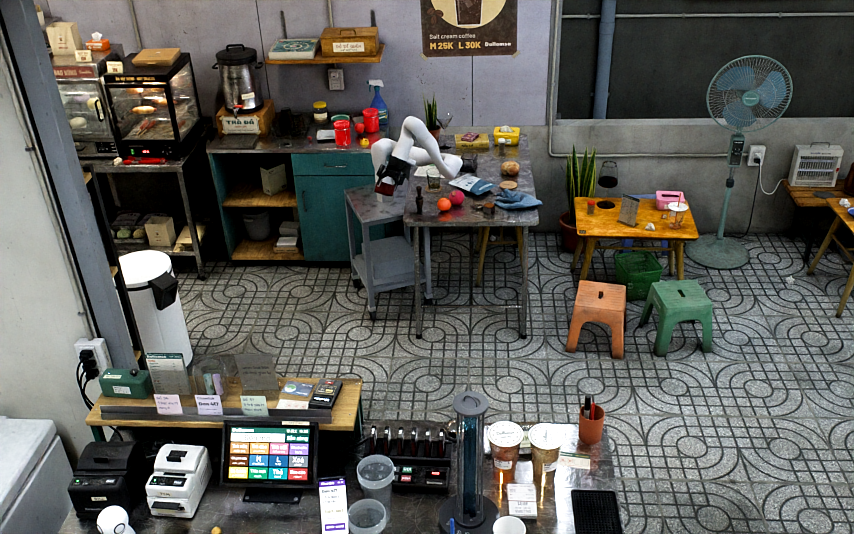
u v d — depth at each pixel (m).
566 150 4.918
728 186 4.684
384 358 4.191
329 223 4.755
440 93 4.776
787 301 4.500
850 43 5.353
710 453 3.552
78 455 2.799
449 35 4.588
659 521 3.249
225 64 4.481
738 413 3.759
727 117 4.384
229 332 4.428
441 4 4.499
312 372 4.114
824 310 4.417
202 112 4.936
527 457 2.320
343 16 4.570
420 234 5.268
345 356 4.216
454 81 4.732
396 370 4.105
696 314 4.034
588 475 2.255
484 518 2.083
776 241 5.046
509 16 4.509
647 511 3.293
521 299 4.603
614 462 3.526
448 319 4.462
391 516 2.156
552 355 4.166
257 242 5.081
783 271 4.757
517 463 2.302
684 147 4.860
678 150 4.873
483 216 3.914
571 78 5.598
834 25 5.298
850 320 4.333
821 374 3.971
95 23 4.682
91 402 2.462
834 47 5.374
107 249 2.774
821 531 3.181
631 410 3.800
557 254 5.002
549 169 4.992
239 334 4.409
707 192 5.008
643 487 3.401
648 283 4.494
